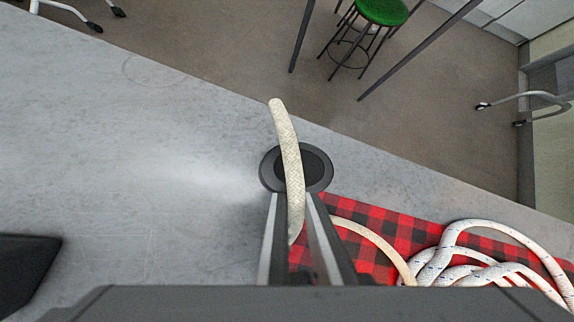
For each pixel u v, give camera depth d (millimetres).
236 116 171
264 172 120
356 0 756
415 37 1510
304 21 761
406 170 195
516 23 1659
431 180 198
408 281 140
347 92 1157
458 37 1658
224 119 168
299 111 1033
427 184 195
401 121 1181
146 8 1024
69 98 145
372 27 1402
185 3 1095
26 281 100
